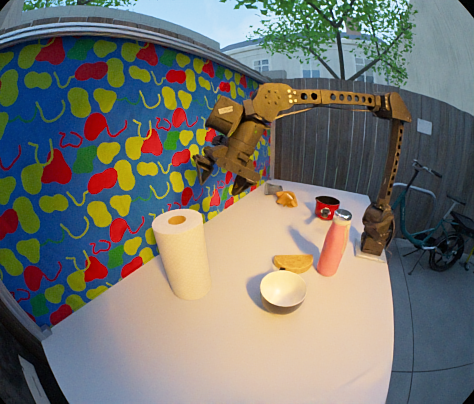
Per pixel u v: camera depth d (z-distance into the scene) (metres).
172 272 0.418
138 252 0.564
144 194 0.552
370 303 0.383
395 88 1.200
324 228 0.781
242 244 0.705
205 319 0.404
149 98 0.476
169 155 0.608
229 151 0.358
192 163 0.717
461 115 0.722
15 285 0.190
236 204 1.058
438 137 1.070
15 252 0.204
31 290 0.233
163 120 0.547
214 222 0.872
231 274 0.558
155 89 0.482
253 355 0.310
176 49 0.485
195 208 0.789
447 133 0.964
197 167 0.360
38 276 0.260
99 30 0.229
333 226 0.465
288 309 0.363
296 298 0.432
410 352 0.549
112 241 0.472
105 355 0.262
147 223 0.582
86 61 0.264
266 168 1.412
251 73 0.891
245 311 0.427
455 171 1.020
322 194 1.173
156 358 0.290
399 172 1.532
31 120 0.202
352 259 0.570
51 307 0.282
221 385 0.244
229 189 1.001
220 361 0.298
